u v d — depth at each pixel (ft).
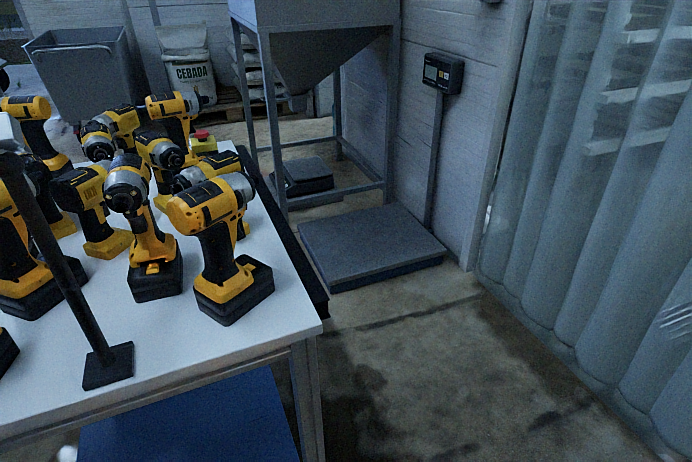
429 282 6.141
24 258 2.061
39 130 3.195
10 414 1.669
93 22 12.299
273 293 2.260
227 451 3.292
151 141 2.740
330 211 7.931
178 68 11.352
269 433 3.414
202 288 2.011
